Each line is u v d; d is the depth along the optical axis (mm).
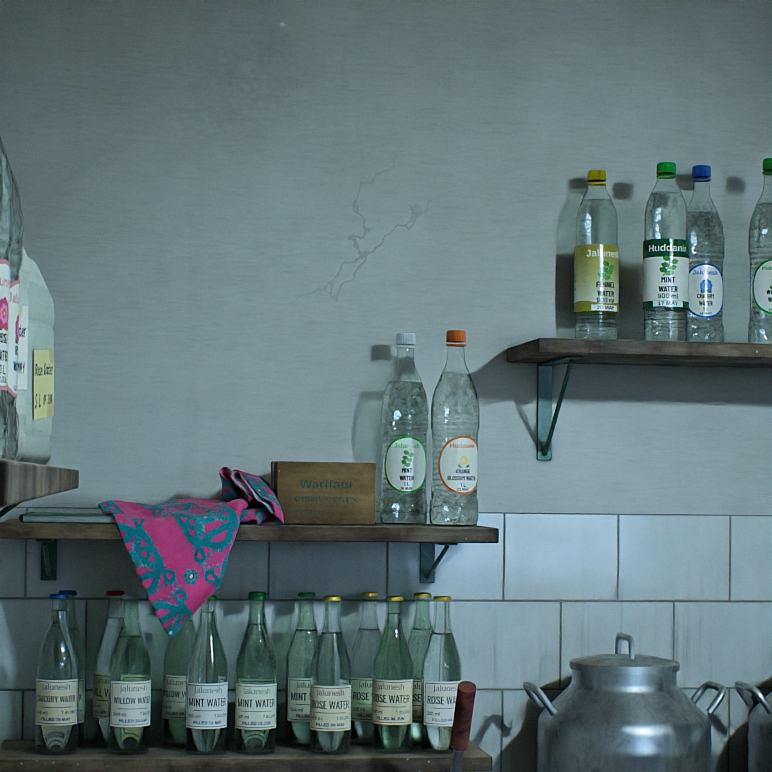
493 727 3120
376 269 3128
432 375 3133
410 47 3155
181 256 3083
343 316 3117
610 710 2887
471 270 3151
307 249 3113
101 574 3040
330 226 3121
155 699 3043
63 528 2789
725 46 3235
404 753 2916
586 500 3161
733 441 3203
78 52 3074
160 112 3089
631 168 3200
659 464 3182
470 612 3124
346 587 3096
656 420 3185
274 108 3117
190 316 3080
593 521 3161
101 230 3066
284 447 3092
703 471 3193
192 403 3074
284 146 3116
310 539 2841
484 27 3175
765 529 3204
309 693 2982
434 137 3153
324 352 3109
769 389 3216
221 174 3099
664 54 3218
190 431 3071
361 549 3103
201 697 2864
